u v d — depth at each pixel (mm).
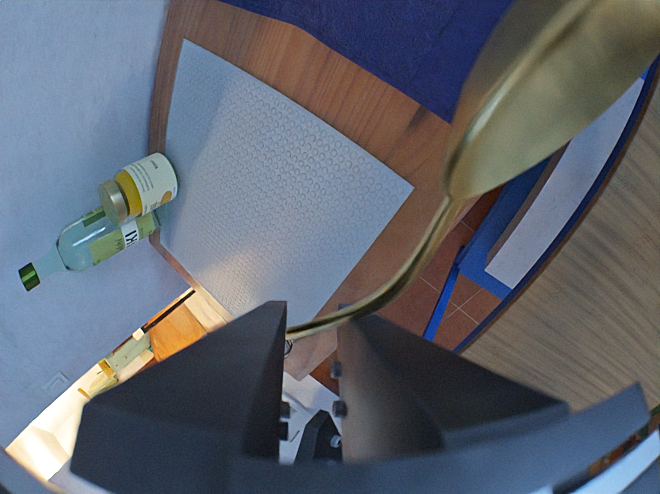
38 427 2873
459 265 1064
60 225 380
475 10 165
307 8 223
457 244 1194
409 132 244
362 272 343
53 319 456
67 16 188
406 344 63
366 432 58
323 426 123
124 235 421
